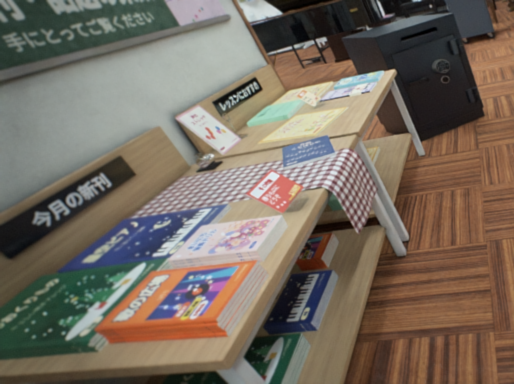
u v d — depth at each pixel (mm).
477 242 1651
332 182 1162
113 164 1261
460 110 2789
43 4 1230
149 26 1596
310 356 1113
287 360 1053
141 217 1199
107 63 1390
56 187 1097
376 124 3281
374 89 1994
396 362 1231
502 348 1190
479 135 2607
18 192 1046
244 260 871
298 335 1122
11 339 780
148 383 1162
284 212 1049
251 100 2050
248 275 767
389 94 2668
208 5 1983
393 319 1387
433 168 2339
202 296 737
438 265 1581
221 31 2041
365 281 1338
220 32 2031
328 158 1312
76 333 750
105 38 1397
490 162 2243
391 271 1614
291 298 1291
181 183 1426
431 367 1188
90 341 722
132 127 1412
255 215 1073
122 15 1490
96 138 1280
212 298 725
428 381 1151
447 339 1263
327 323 1209
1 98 1069
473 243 1651
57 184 1101
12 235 972
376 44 2431
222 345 674
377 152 2271
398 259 1671
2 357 771
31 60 1154
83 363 714
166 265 906
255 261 799
